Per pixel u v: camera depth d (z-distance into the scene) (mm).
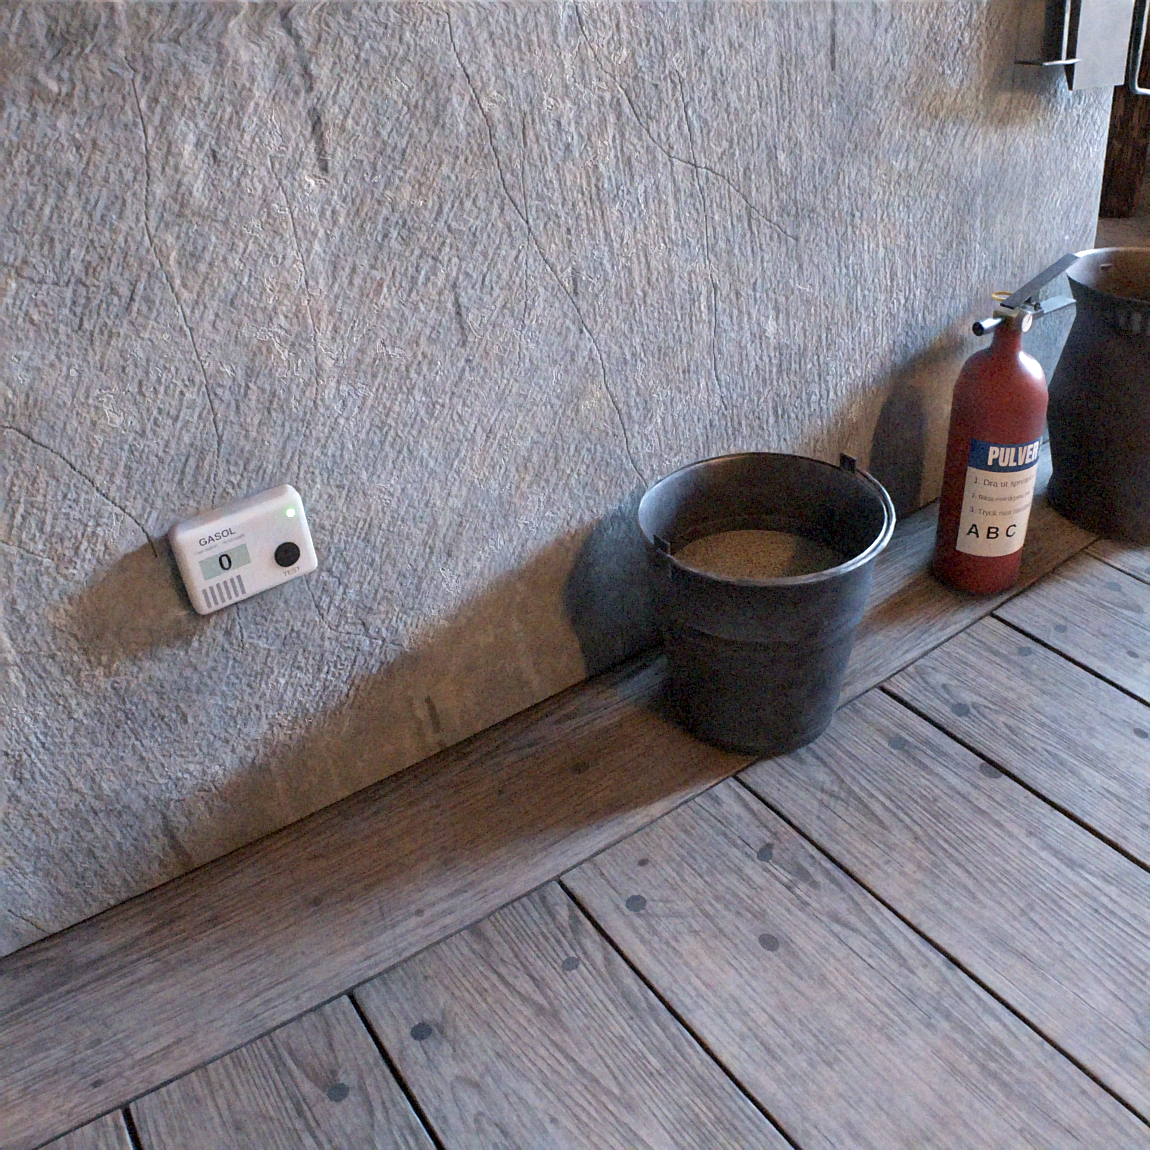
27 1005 772
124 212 627
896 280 1107
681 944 792
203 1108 689
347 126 689
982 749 941
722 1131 649
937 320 1184
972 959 743
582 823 918
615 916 823
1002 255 1203
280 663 862
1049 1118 620
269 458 773
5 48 538
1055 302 1047
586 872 867
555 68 759
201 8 593
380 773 985
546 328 868
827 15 884
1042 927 758
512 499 931
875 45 934
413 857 899
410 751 994
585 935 809
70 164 592
